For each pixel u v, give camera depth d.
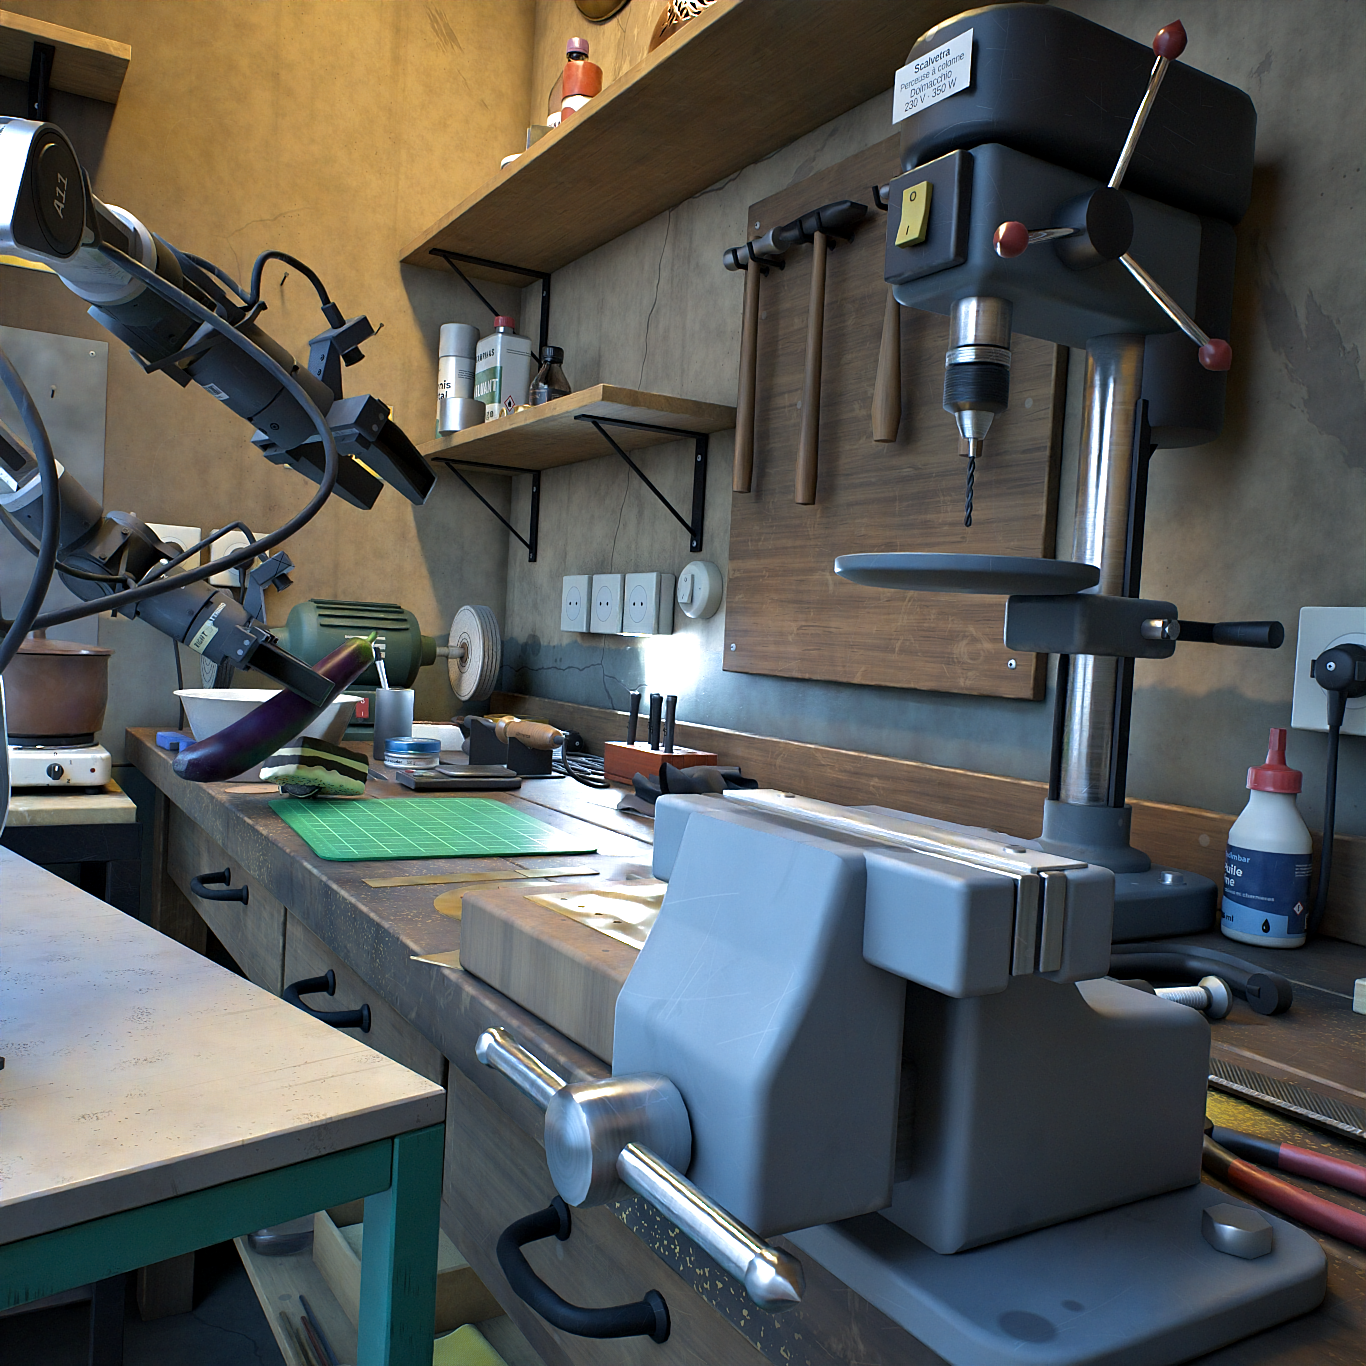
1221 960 0.663
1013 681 1.071
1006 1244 0.335
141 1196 0.457
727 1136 0.298
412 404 2.003
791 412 1.368
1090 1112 0.348
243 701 1.445
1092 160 0.766
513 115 2.060
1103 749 0.852
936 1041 0.331
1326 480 0.849
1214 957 0.667
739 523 1.453
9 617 1.723
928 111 0.761
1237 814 0.901
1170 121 0.784
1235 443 0.910
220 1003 0.652
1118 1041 0.352
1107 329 0.834
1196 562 0.936
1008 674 1.076
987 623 1.100
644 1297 0.522
